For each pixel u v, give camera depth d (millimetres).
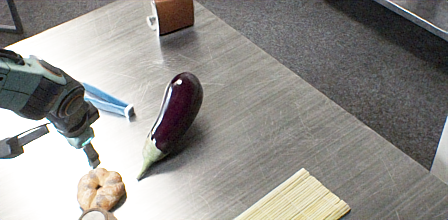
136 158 1178
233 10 3007
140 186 1128
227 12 2996
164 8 1399
